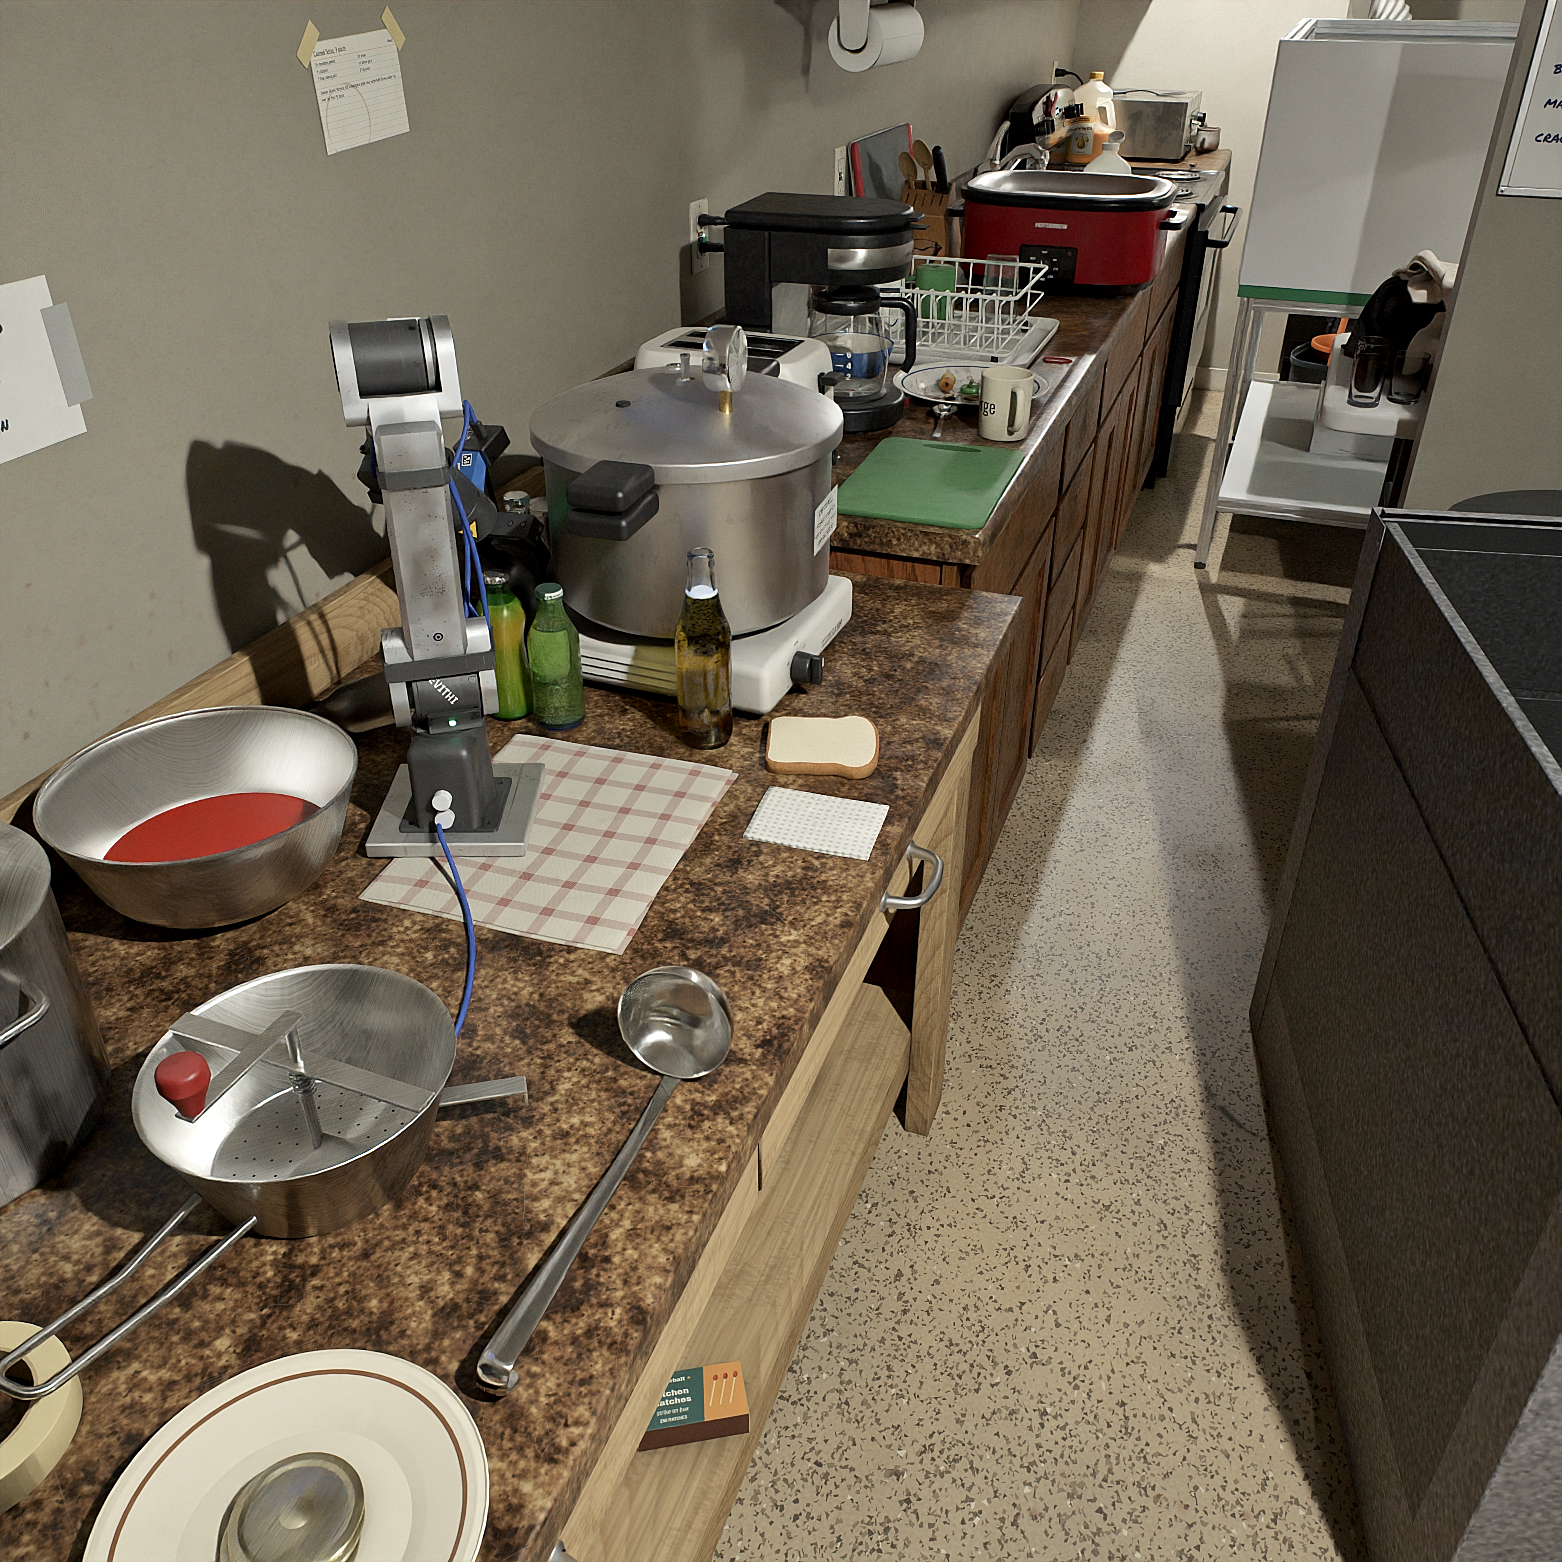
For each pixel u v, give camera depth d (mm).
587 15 1822
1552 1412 1179
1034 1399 1708
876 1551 1545
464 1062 999
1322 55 3263
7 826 936
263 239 1331
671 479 1298
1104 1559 1538
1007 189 3136
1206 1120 2116
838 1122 1840
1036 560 2343
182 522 1299
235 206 1288
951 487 1888
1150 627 3660
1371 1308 1596
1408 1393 1458
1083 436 2636
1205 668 3451
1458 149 3259
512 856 1222
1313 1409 1697
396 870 1202
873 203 2044
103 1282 834
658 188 2113
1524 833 1288
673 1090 972
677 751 1388
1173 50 5100
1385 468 4091
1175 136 4800
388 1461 731
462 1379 778
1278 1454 1646
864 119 2994
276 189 1335
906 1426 1676
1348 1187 1717
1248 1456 1644
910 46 2523
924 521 1786
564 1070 992
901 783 1336
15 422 1103
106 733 1235
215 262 1277
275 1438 741
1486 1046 1329
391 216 1510
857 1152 1795
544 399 1902
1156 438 4455
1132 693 3334
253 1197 811
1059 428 2207
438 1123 947
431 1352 793
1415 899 1560
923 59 3336
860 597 1720
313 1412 751
